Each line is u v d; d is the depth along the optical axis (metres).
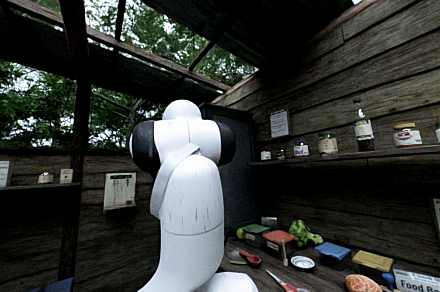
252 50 1.476
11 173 1.342
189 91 2.224
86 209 1.649
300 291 0.606
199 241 0.251
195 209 0.248
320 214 1.053
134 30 8.762
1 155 1.398
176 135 0.313
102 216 1.707
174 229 0.250
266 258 0.848
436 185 0.699
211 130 0.342
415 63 0.762
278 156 1.119
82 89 1.768
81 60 1.367
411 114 0.767
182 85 2.087
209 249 0.260
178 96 2.366
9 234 1.349
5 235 1.337
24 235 1.398
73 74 1.795
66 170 1.497
